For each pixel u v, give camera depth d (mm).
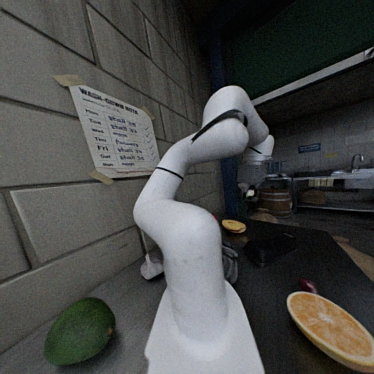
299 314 158
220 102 166
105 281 278
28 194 194
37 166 202
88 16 272
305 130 2102
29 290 192
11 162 182
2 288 173
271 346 151
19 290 184
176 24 539
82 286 245
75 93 240
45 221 207
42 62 211
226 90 168
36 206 200
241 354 114
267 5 545
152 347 124
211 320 118
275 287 224
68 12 242
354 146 1809
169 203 155
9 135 181
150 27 415
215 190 857
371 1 408
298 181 2309
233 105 160
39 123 206
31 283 194
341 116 1827
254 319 180
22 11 196
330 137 1937
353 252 659
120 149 309
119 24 326
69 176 234
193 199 607
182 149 219
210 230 107
